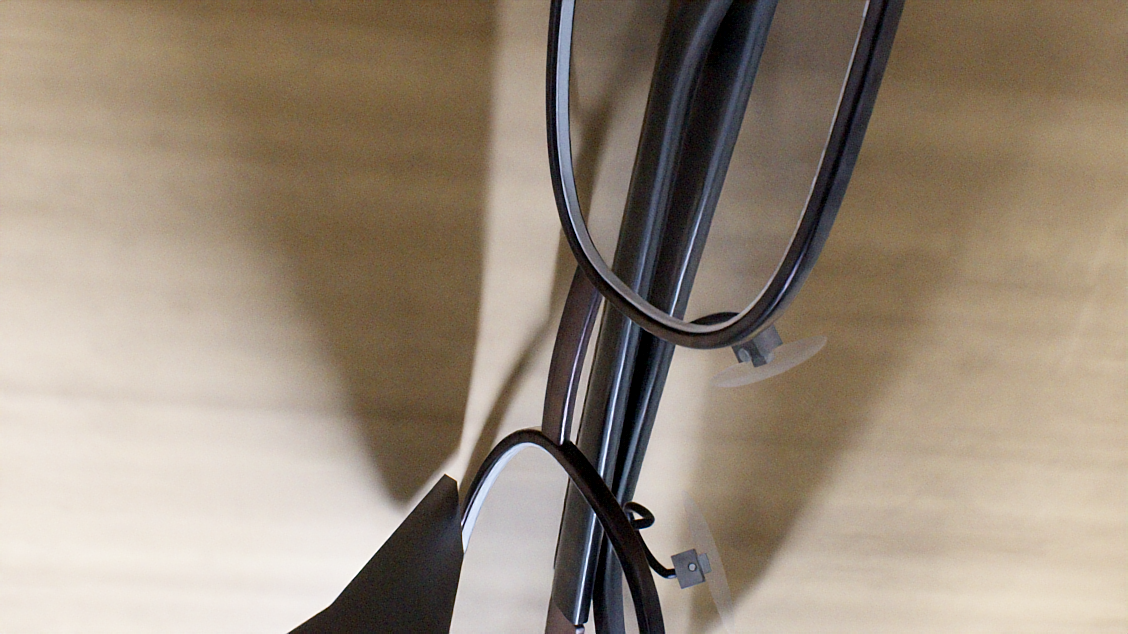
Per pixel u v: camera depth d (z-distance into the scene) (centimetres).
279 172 11.7
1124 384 13.5
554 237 12.2
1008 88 11.7
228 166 11.7
